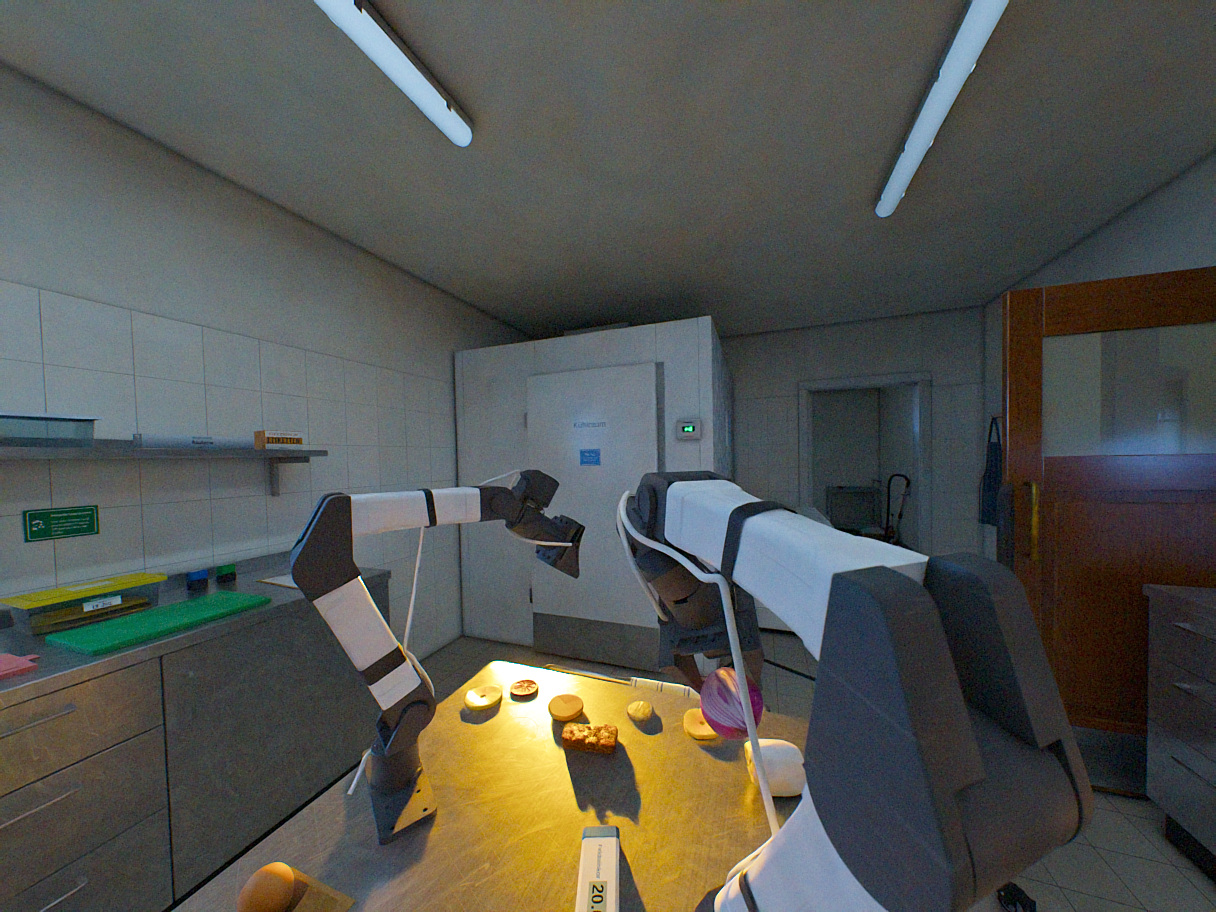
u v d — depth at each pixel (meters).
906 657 0.142
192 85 1.320
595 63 1.276
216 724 1.207
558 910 0.420
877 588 0.153
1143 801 1.510
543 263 2.570
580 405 2.589
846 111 1.476
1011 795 0.144
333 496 0.507
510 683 0.848
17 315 1.250
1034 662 0.164
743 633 0.414
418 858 0.478
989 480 3.263
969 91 1.405
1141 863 1.286
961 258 2.626
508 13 1.128
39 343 1.287
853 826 0.159
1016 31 1.207
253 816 1.291
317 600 0.499
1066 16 1.168
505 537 2.910
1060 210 2.120
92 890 0.981
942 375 3.603
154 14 1.111
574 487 2.623
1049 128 1.575
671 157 1.684
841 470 6.780
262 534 1.856
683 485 0.325
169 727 1.111
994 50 1.263
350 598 0.526
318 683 1.485
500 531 2.924
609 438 2.526
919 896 0.135
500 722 0.723
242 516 1.786
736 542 0.260
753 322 3.803
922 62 1.297
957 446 3.575
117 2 1.081
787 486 4.076
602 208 2.018
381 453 2.445
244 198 1.813
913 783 0.136
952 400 3.577
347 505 0.510
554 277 2.771
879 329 3.760
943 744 0.138
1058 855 1.317
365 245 2.312
